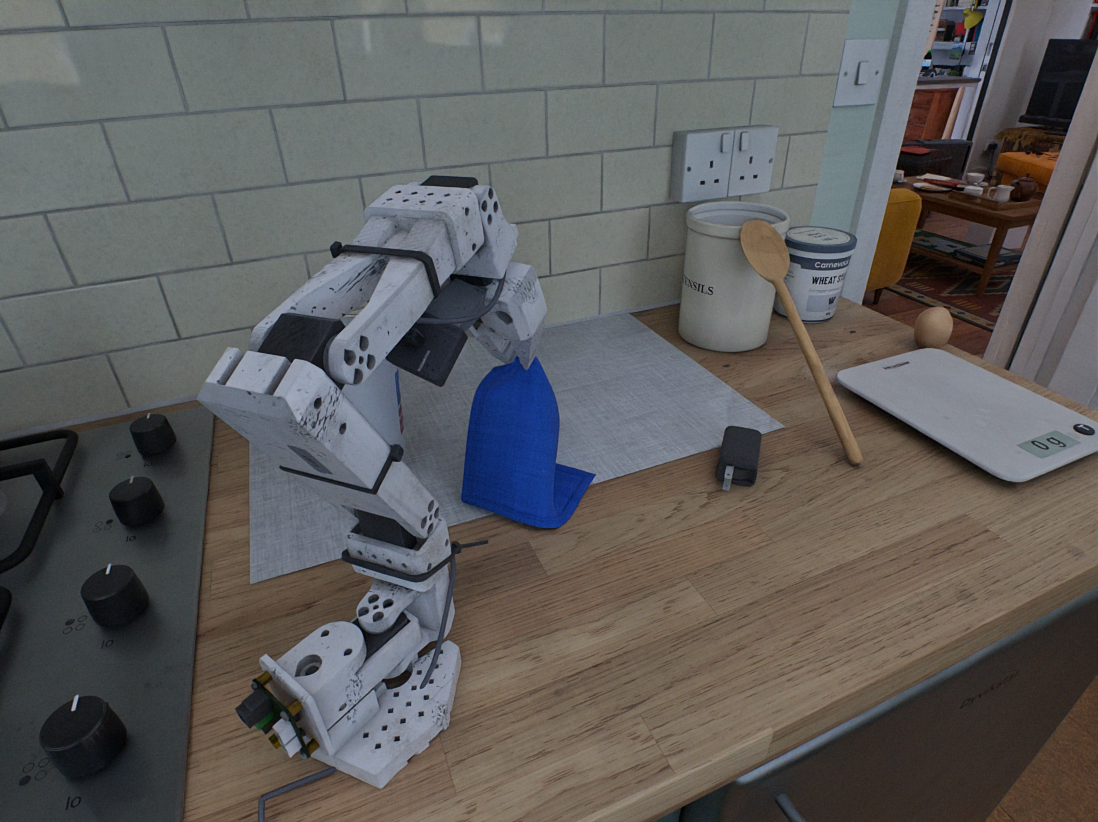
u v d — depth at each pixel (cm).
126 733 35.8
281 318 26.0
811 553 48.0
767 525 50.8
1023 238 393.1
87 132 55.4
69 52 52.2
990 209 306.2
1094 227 138.5
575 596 44.9
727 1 73.0
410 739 34.4
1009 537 48.8
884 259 294.2
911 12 83.0
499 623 43.0
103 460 59.8
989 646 46.6
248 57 57.5
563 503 53.5
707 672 39.3
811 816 47.9
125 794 32.8
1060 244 148.2
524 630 42.5
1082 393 145.6
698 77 76.4
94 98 54.4
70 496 55.1
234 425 25.8
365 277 30.2
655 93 75.2
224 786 33.7
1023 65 538.5
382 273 30.9
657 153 79.2
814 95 84.3
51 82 52.6
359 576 47.1
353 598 45.2
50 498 52.7
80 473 58.1
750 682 38.6
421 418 66.0
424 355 35.6
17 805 32.3
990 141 563.6
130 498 49.8
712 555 48.1
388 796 33.2
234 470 59.0
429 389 71.3
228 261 65.5
